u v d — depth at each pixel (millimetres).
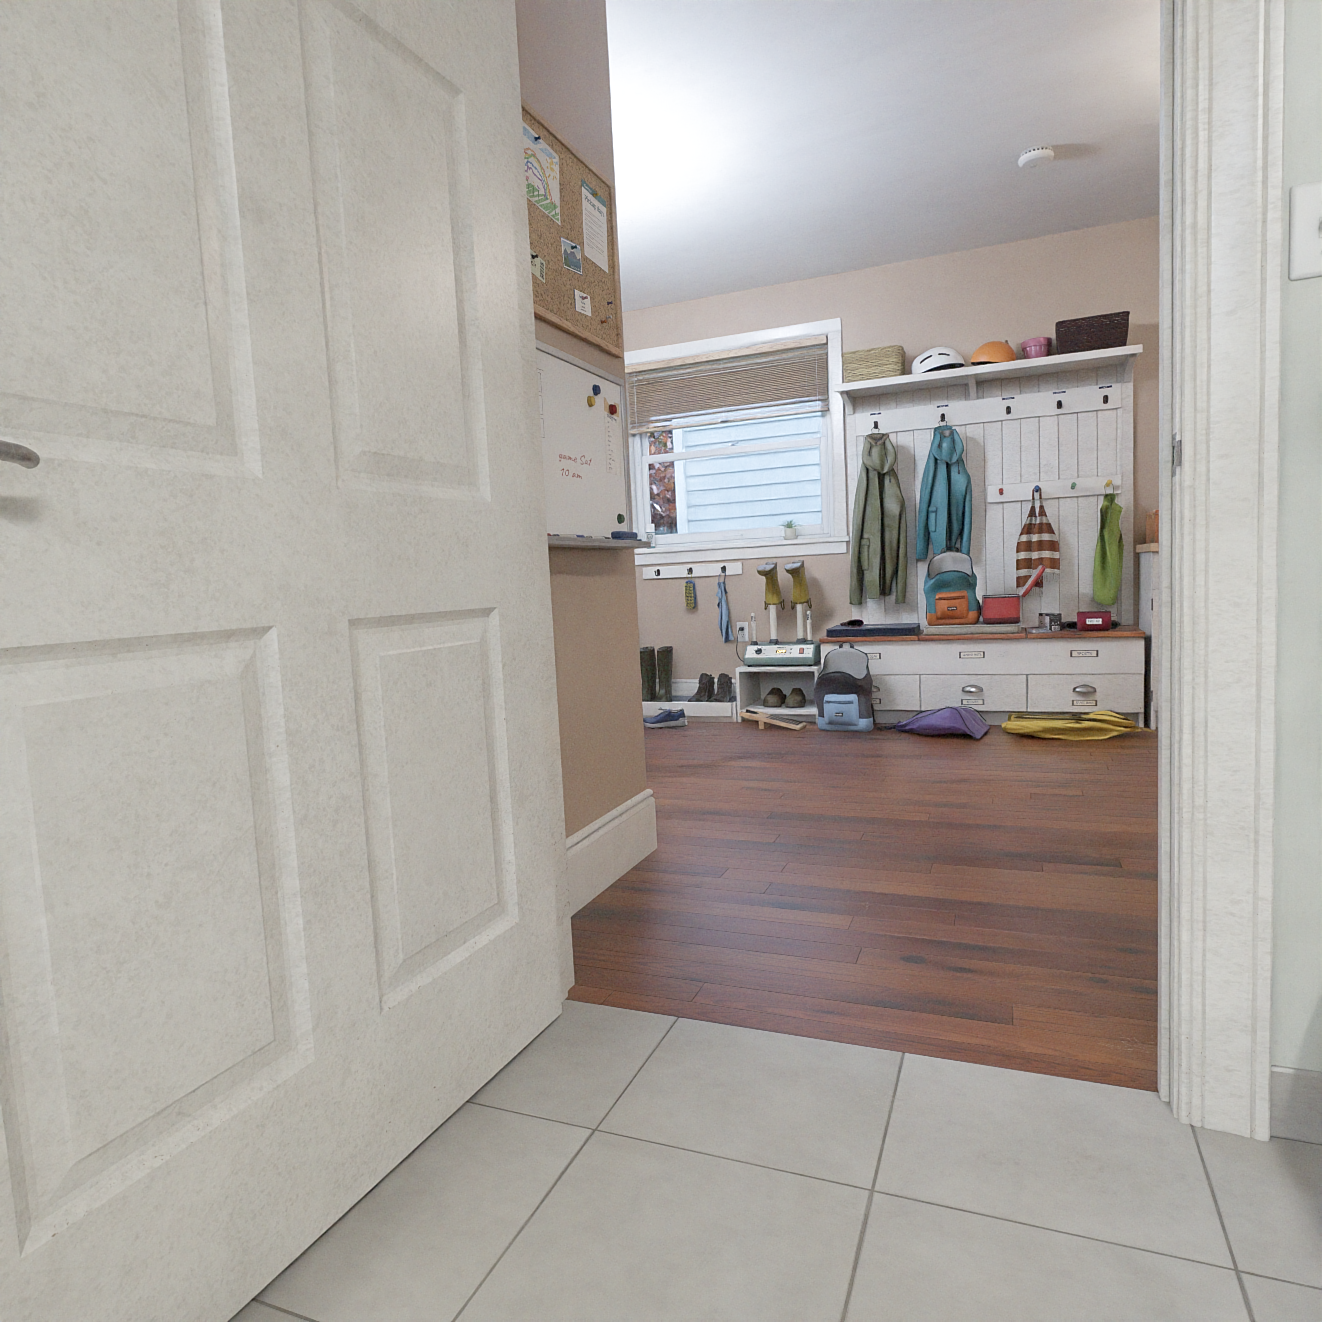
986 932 1899
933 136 3305
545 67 2074
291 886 1047
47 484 792
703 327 5089
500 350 1446
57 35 805
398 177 1226
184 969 915
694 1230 1074
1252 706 1140
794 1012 1594
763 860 2451
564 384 2118
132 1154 869
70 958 809
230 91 972
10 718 767
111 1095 844
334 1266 1046
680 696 5326
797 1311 949
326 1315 975
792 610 5061
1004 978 1685
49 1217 796
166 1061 896
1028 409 4455
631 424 5322
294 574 1049
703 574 5226
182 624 914
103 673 844
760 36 2638
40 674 793
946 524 4547
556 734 1691
